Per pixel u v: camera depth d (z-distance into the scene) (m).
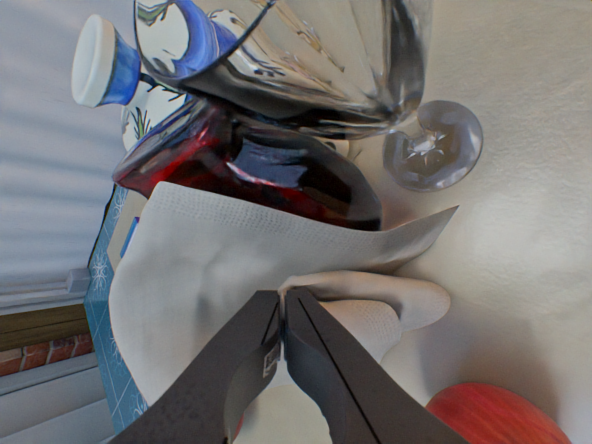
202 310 0.157
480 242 0.179
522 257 0.165
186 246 0.127
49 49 0.415
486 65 0.184
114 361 0.524
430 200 0.199
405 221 0.208
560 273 0.154
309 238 0.121
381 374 0.076
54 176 0.522
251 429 0.291
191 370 0.075
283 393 0.268
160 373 0.129
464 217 0.185
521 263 0.165
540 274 0.159
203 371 0.075
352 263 0.138
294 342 0.089
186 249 0.129
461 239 0.185
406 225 0.133
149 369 0.132
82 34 0.156
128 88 0.156
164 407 0.066
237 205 0.111
